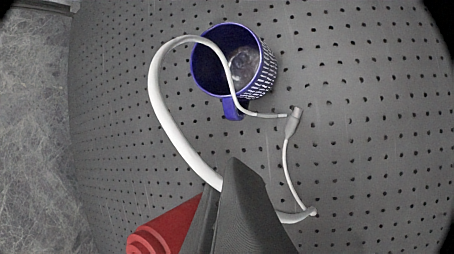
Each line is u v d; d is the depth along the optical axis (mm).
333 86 252
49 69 498
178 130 67
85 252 550
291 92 280
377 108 227
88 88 496
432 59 171
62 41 530
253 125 310
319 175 274
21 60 403
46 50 480
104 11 450
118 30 425
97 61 470
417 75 189
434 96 179
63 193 527
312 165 277
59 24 507
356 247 252
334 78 250
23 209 395
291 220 84
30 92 444
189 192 375
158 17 368
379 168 233
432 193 189
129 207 462
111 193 490
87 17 493
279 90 287
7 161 371
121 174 459
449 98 164
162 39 368
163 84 375
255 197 55
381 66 216
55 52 511
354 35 227
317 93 264
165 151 389
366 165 242
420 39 175
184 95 357
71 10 507
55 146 521
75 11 522
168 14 356
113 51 436
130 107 427
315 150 274
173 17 352
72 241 519
